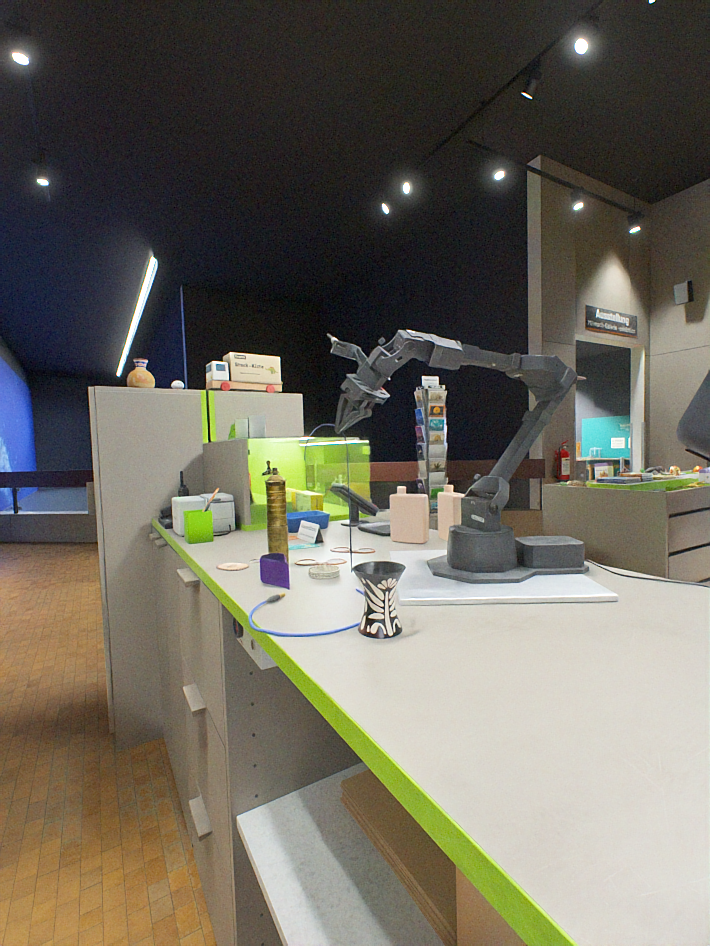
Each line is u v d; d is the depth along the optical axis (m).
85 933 1.159
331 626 0.657
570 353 5.674
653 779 0.341
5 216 6.277
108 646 1.840
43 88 4.129
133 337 11.952
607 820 0.305
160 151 5.031
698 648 0.554
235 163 5.277
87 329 11.912
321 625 0.662
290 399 2.191
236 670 0.889
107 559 1.826
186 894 1.254
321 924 0.688
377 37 3.717
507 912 0.269
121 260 7.791
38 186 5.610
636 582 0.821
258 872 0.778
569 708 0.436
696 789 0.330
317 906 0.715
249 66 3.959
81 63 3.880
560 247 5.509
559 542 0.872
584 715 0.424
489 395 6.149
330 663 0.543
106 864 1.353
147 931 1.159
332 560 1.052
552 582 0.798
